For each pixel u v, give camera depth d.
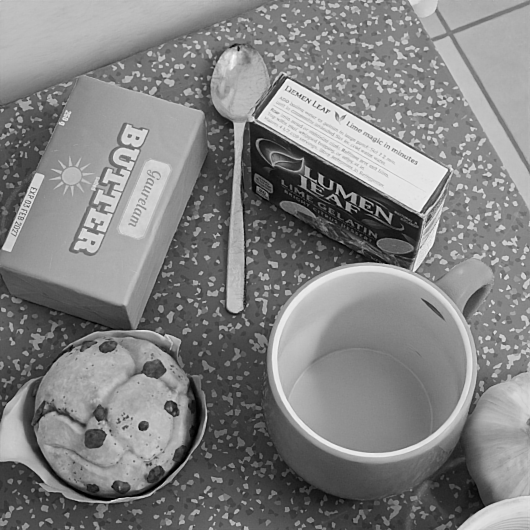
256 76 0.656
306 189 0.595
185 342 0.609
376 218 0.578
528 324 0.612
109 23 0.667
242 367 0.604
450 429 0.503
